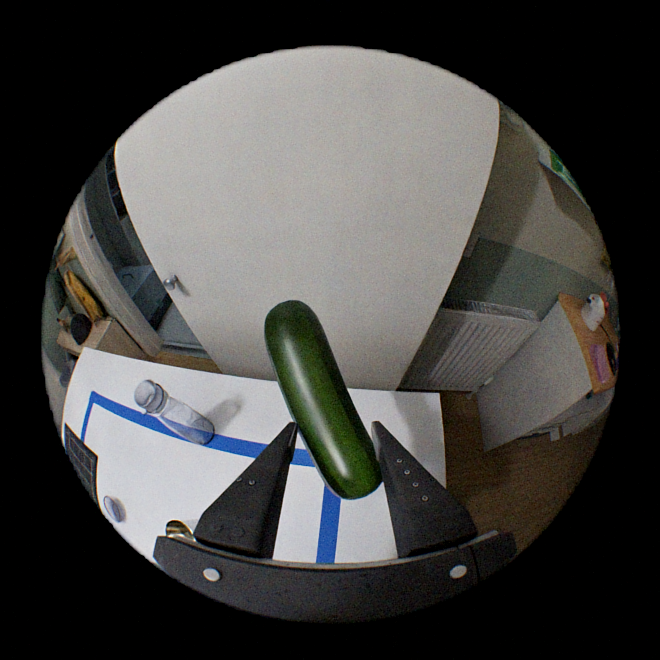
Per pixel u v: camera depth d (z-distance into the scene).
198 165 0.252
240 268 0.410
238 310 0.507
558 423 0.891
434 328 0.806
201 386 0.508
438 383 1.127
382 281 0.405
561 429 1.085
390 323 0.491
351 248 0.359
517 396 0.908
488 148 0.193
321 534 0.334
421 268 0.371
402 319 0.477
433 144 0.213
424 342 0.869
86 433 0.385
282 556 0.303
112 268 1.049
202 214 0.320
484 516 0.863
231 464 0.408
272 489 0.085
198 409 0.474
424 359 0.969
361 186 0.276
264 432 0.452
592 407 0.659
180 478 0.377
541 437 1.087
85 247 0.706
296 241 0.357
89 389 0.470
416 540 0.057
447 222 0.298
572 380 0.557
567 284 0.617
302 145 0.236
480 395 1.261
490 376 1.044
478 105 0.143
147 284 1.449
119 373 0.514
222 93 0.163
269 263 0.397
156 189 0.274
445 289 0.399
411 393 0.503
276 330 0.164
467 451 1.110
